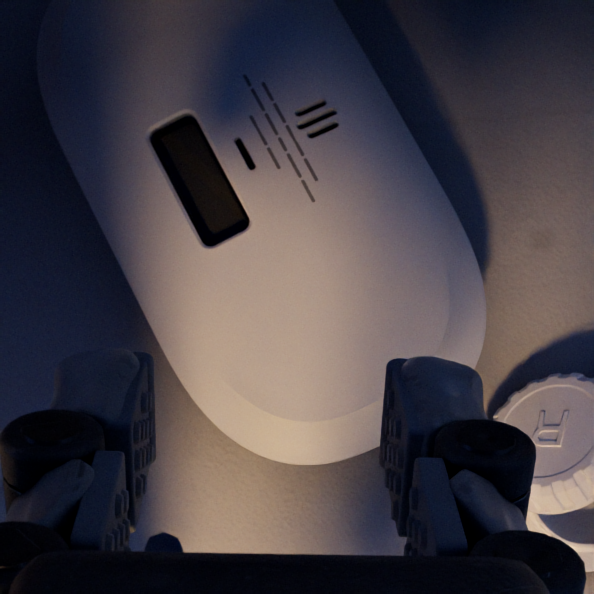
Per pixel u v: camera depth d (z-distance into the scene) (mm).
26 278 292
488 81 293
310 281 254
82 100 264
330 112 260
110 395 157
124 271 266
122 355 166
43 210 294
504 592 69
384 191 256
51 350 290
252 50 260
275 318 254
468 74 293
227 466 284
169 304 258
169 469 285
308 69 259
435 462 149
